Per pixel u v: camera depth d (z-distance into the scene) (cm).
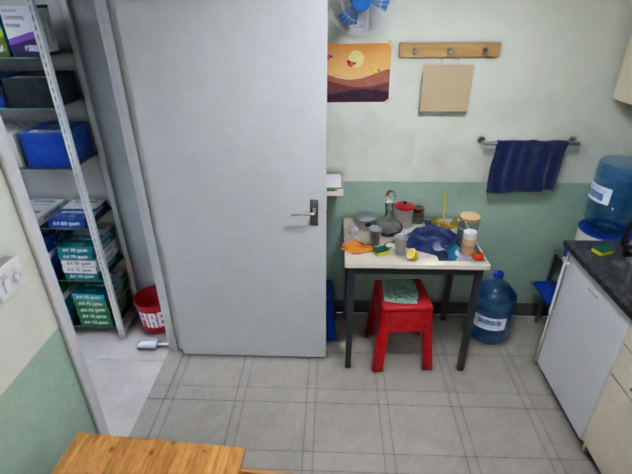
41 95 221.6
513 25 224.3
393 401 246.2
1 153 122.4
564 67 232.8
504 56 231.4
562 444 222.0
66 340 154.6
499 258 289.4
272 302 256.9
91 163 268.0
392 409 241.5
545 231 278.7
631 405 180.2
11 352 129.2
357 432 228.9
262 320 263.6
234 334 269.6
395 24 226.2
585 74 234.0
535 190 255.3
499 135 251.1
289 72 196.1
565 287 234.4
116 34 195.6
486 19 223.5
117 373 265.9
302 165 216.4
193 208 229.9
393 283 265.0
